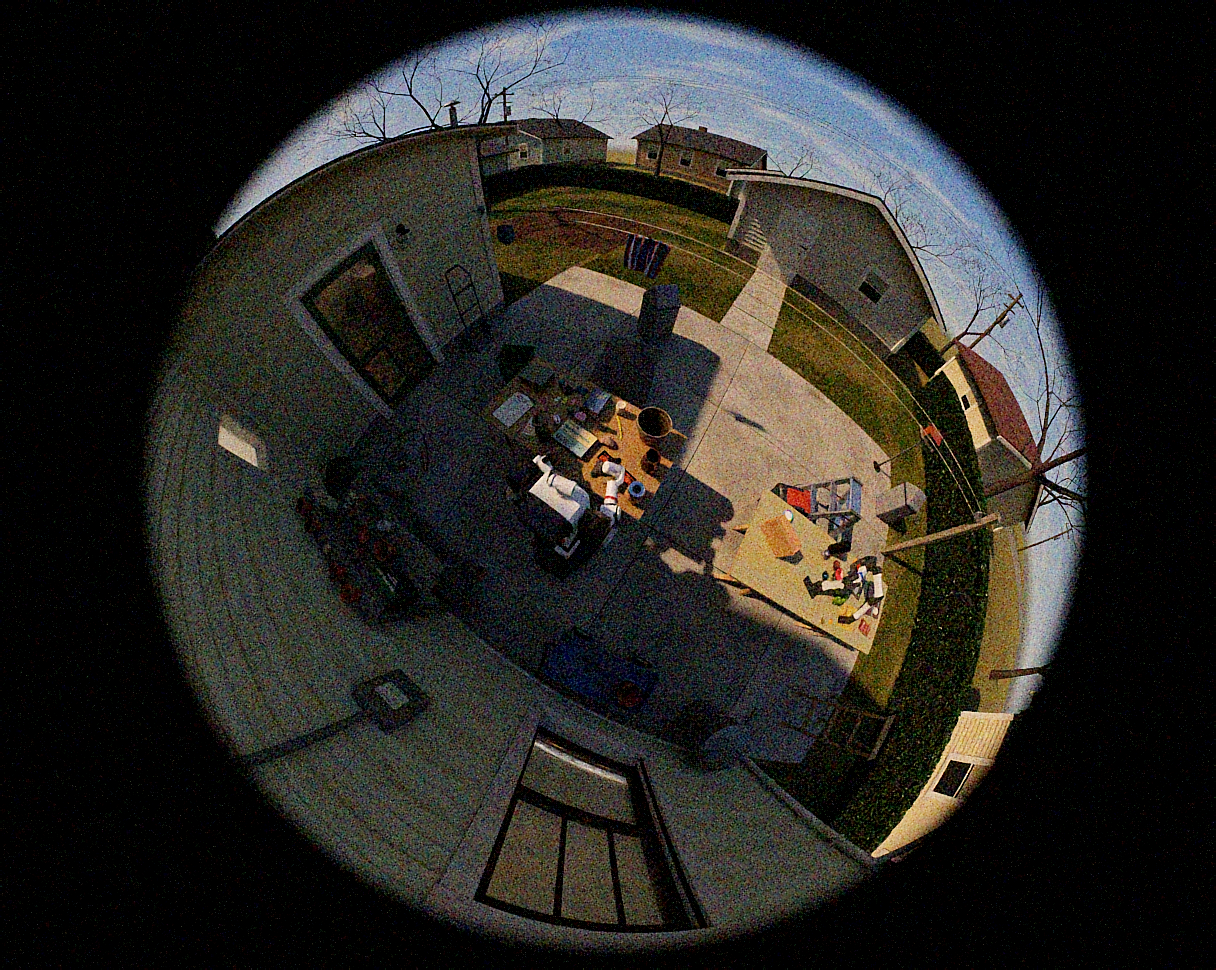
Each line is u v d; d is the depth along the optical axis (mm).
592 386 2108
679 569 2397
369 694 514
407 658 988
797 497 2201
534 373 2017
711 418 3000
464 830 243
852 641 1504
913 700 1289
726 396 3145
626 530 2485
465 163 1151
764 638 2195
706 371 3260
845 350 4124
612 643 2124
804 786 1348
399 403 2755
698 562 2431
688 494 2655
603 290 3744
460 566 1750
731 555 2475
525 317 3386
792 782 1414
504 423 1930
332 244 777
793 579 1685
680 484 2684
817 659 2099
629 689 1776
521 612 2148
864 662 2028
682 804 780
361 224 883
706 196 5807
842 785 1167
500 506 2457
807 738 1703
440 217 1533
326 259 826
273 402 1040
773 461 2888
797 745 1677
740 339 3614
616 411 2002
